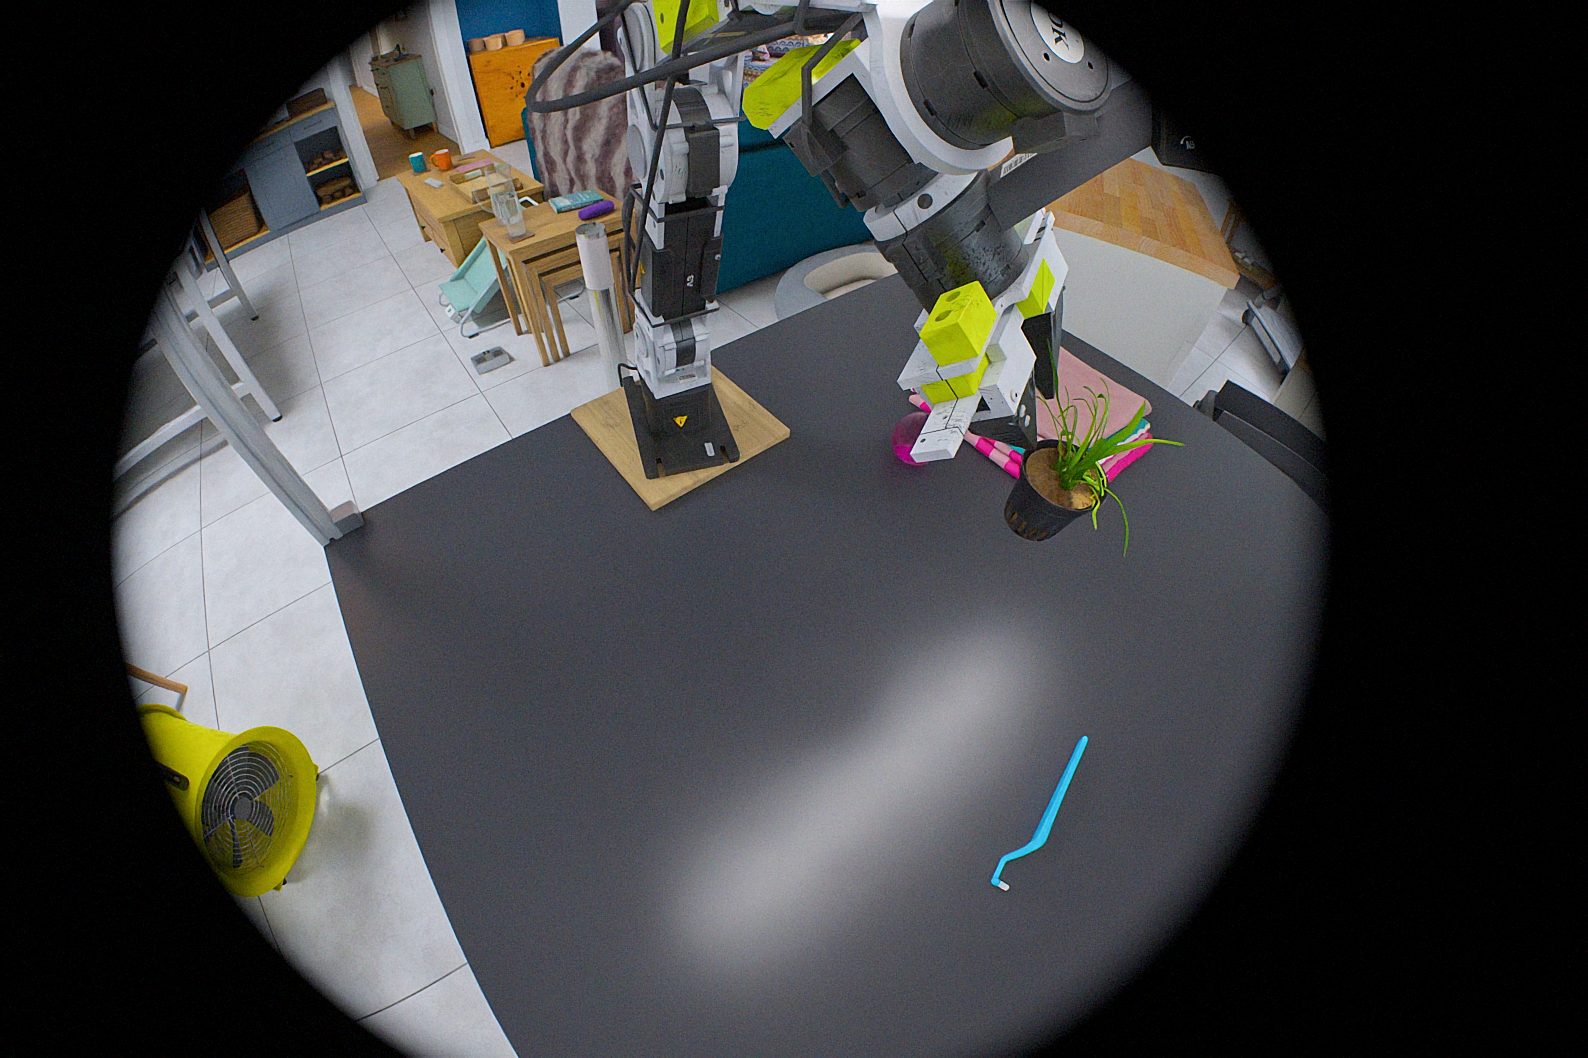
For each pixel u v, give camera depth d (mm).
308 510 600
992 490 677
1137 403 731
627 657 545
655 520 655
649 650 549
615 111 2175
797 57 229
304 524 601
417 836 439
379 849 1136
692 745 490
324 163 3354
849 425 755
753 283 2655
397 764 478
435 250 3041
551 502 675
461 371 2250
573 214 2012
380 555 628
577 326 2439
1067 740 482
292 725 1312
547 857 432
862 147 211
